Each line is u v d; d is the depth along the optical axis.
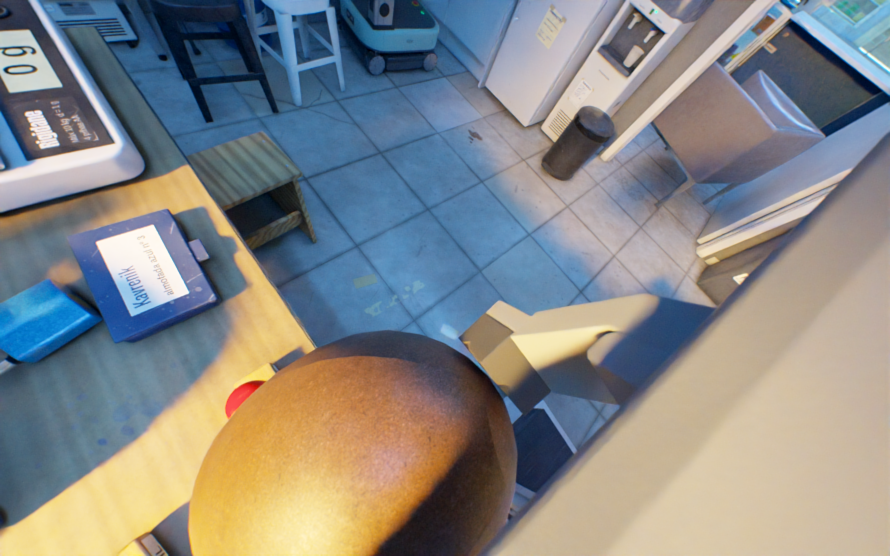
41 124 0.244
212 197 0.304
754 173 1.994
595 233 1.844
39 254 0.239
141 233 0.253
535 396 0.059
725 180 1.986
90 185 0.259
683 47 1.624
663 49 1.517
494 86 2.048
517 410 1.060
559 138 1.826
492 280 1.449
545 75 1.757
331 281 1.201
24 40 0.270
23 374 0.208
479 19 1.874
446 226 1.505
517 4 1.674
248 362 0.252
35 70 0.261
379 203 1.438
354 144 1.550
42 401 0.205
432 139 1.752
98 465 0.200
